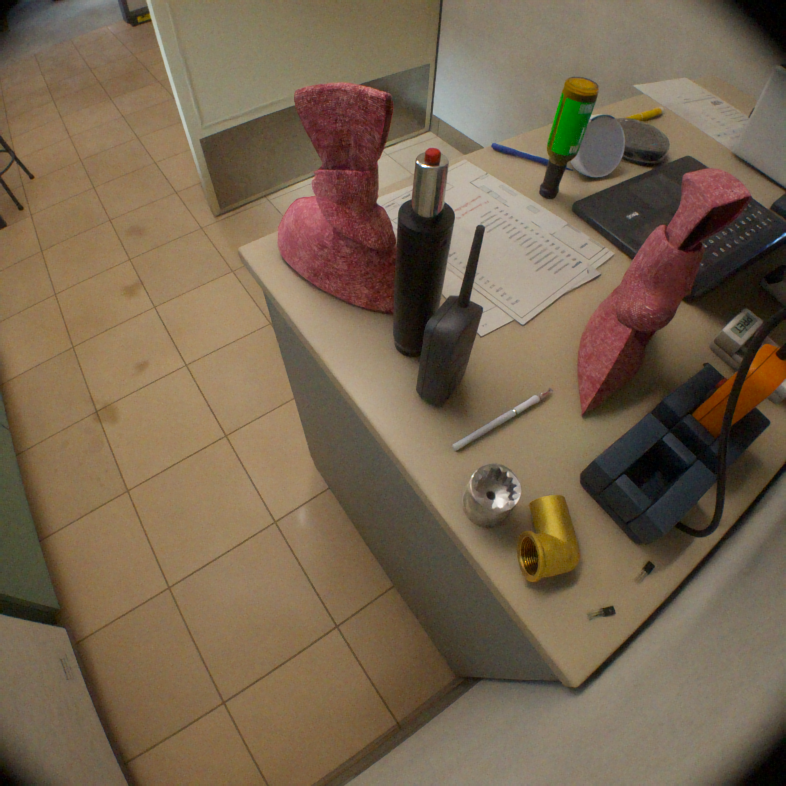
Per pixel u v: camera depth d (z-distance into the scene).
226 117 1.544
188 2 1.206
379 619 1.063
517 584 0.411
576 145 0.619
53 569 1.104
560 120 0.598
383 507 0.719
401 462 0.475
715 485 0.459
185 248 1.723
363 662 1.014
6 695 0.647
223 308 1.563
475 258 0.371
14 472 1.101
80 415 1.342
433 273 0.427
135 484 1.231
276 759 0.908
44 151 2.146
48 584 0.973
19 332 1.513
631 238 0.640
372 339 0.558
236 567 1.122
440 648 0.960
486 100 1.789
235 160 1.685
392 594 1.092
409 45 1.751
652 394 0.518
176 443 1.297
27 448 1.282
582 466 0.472
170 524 1.175
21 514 1.026
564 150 0.625
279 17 1.394
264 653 1.021
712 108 0.914
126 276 1.648
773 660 0.199
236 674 0.996
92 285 1.626
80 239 1.764
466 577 0.516
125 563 1.120
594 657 0.378
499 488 0.431
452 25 1.713
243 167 1.727
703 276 0.603
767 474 0.465
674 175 0.733
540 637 0.388
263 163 1.766
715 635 0.281
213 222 1.803
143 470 1.253
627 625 0.391
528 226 0.665
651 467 0.458
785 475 0.467
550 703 0.410
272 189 1.880
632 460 0.421
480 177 0.728
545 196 0.704
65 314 1.554
